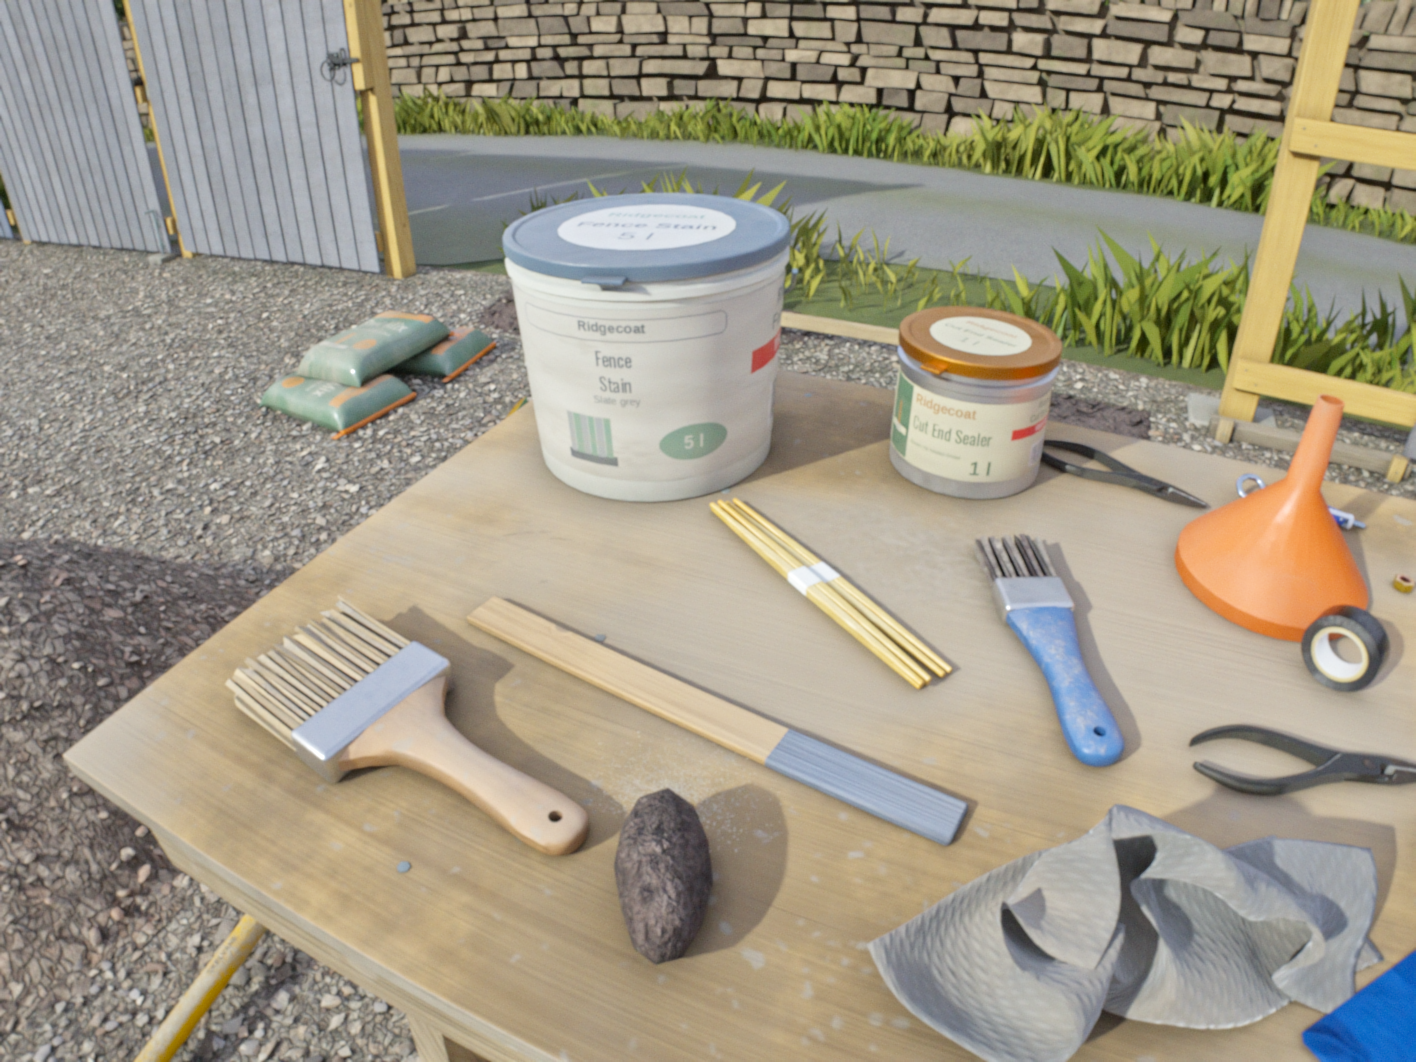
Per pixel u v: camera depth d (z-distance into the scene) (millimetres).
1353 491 719
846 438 804
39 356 3301
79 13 3850
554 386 683
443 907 405
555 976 375
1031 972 315
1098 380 2842
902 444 733
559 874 423
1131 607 591
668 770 481
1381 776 440
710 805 460
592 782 474
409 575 635
